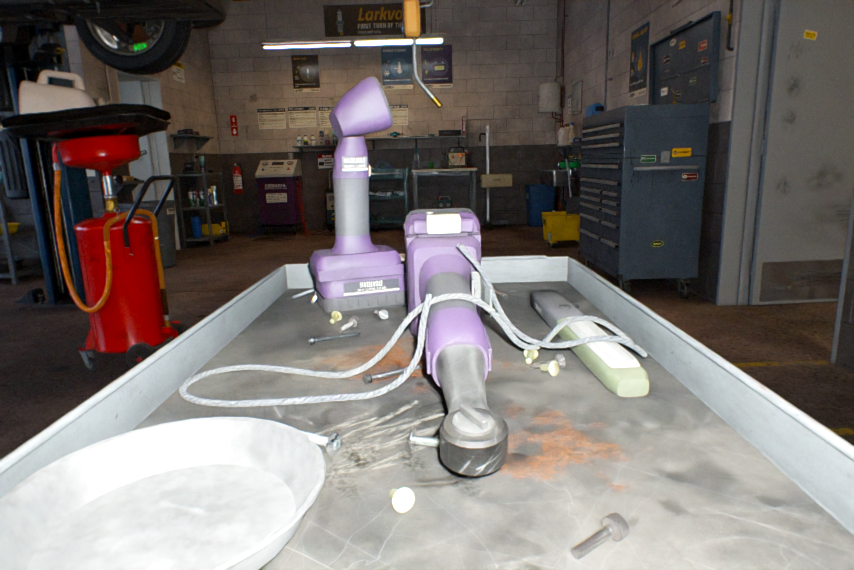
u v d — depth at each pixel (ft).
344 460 1.168
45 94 9.033
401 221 28.233
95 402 1.199
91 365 9.830
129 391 1.347
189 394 1.497
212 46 28.068
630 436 1.235
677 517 0.956
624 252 13.146
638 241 13.087
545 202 28.099
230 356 1.833
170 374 1.558
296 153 29.179
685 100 13.863
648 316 1.764
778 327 11.143
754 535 0.905
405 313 2.289
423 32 27.922
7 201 18.652
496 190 29.583
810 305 12.646
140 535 0.888
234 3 27.646
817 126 11.944
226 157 29.224
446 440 1.031
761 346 10.089
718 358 1.327
